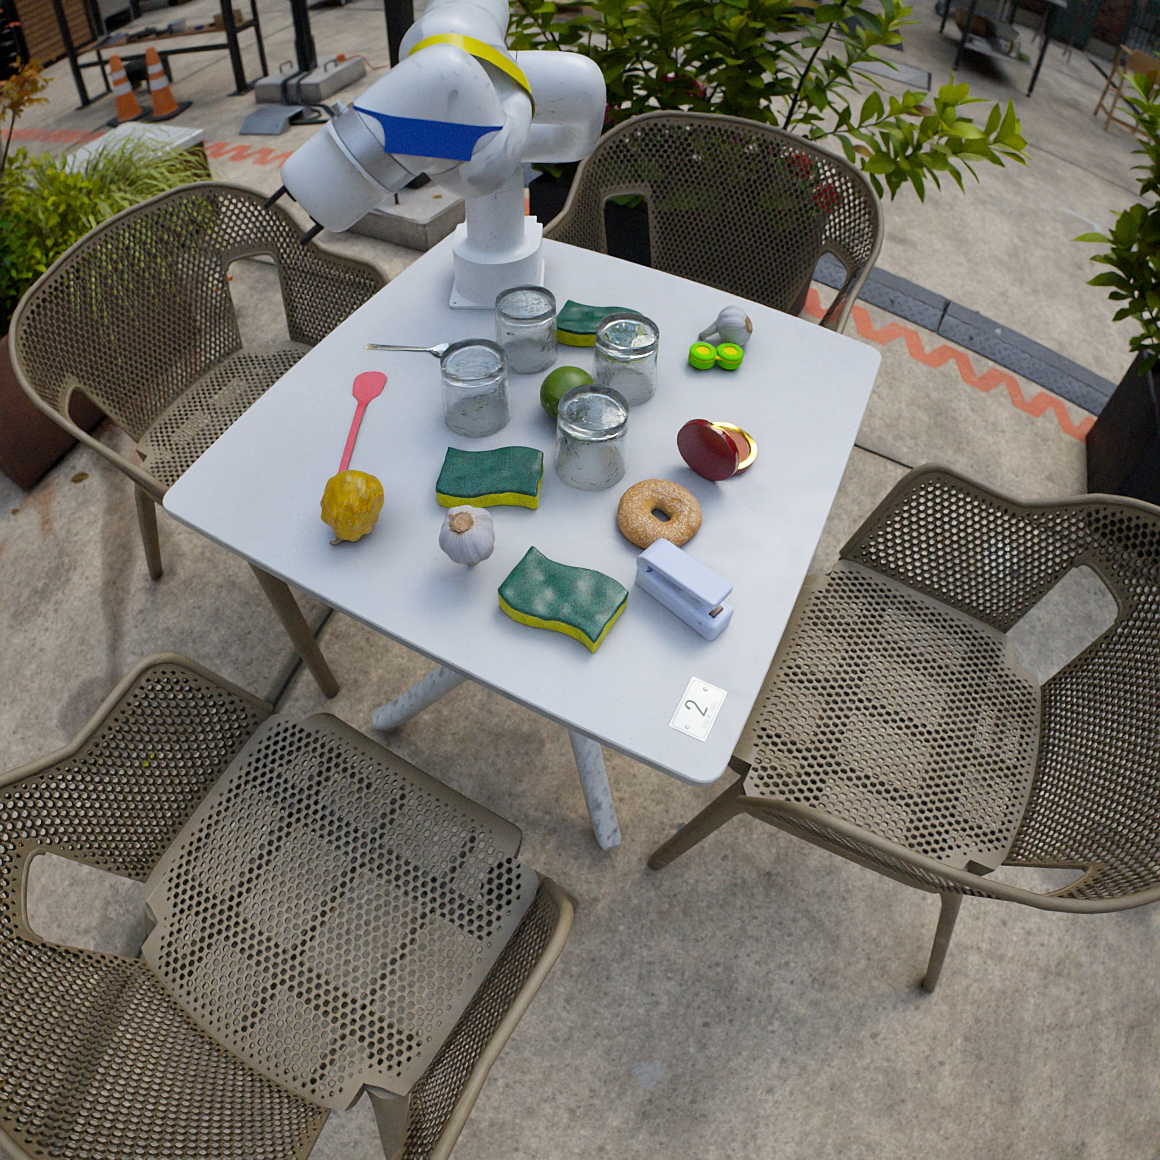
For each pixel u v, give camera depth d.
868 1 5.898
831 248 1.344
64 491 1.763
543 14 1.571
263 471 0.824
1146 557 0.849
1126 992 1.116
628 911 1.256
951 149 1.465
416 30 0.465
